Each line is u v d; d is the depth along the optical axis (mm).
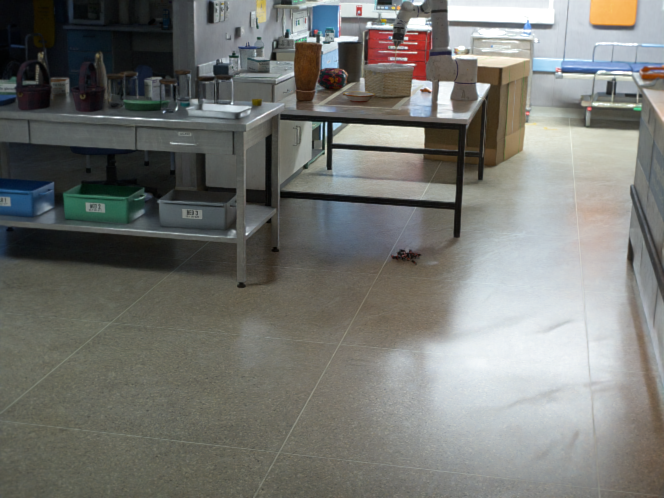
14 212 5881
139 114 5580
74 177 8188
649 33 11422
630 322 5207
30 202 5843
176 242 6444
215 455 3746
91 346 4740
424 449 3826
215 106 5719
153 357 4629
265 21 8941
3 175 6519
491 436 3941
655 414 4163
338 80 7628
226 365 4558
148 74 7151
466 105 7053
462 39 11836
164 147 5488
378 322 5129
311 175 8451
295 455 3759
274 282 5710
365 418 4070
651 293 4864
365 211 7317
